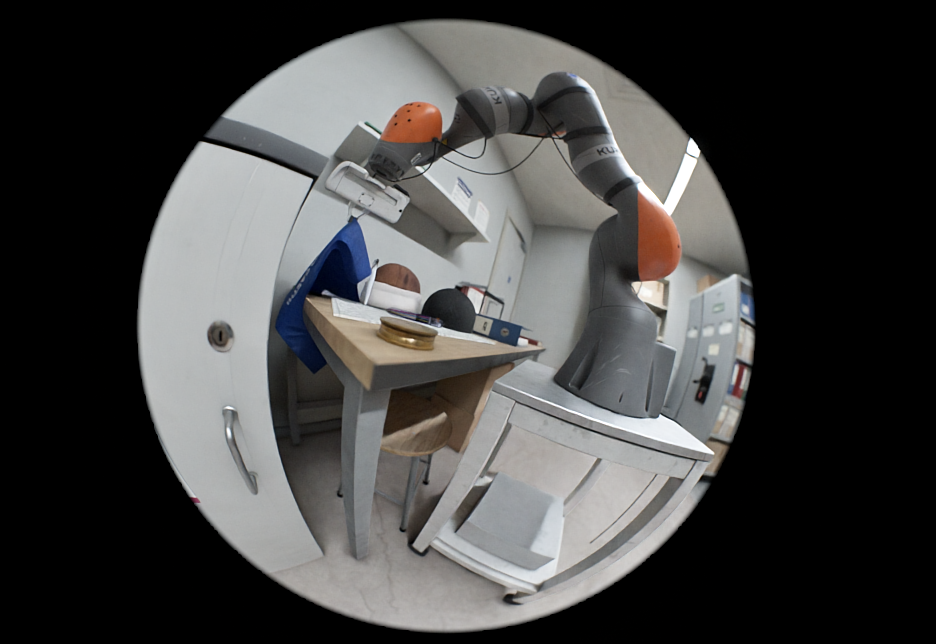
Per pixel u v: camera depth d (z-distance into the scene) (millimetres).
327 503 388
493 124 233
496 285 1924
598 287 302
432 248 1073
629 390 196
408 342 194
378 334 204
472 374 977
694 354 837
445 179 959
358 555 209
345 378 197
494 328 631
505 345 544
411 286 560
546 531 244
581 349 303
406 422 494
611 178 195
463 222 942
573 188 1453
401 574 207
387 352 159
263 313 114
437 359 190
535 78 405
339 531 298
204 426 60
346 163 240
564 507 364
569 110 151
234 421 92
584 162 222
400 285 528
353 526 187
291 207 106
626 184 176
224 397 85
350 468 173
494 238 1634
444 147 329
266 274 109
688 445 71
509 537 240
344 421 180
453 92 654
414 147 266
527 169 1490
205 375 69
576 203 1670
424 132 244
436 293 546
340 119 381
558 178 1420
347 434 175
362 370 140
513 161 1444
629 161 682
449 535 295
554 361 2271
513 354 441
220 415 79
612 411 200
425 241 1014
